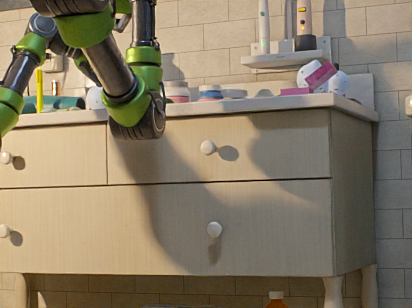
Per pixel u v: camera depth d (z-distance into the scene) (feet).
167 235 6.449
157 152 6.507
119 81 5.490
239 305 7.739
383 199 7.280
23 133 6.975
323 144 6.017
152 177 6.515
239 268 6.221
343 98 6.144
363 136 7.004
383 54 7.326
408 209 7.197
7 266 6.988
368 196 7.088
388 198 7.264
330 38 7.480
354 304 7.341
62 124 6.864
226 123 6.302
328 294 6.051
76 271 6.738
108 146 6.670
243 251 6.214
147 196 6.525
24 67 6.396
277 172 6.138
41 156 6.901
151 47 5.976
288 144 6.115
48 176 6.869
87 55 5.301
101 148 6.693
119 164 6.627
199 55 7.982
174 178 6.445
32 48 6.428
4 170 7.033
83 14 4.961
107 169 6.681
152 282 8.079
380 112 7.318
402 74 7.258
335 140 6.149
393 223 7.240
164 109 5.870
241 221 6.229
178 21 8.077
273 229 6.134
